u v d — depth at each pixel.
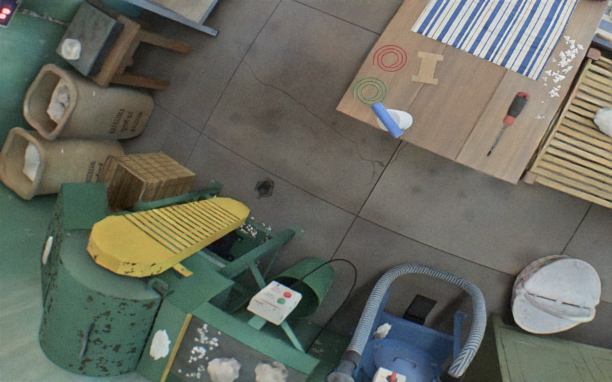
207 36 1.719
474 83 0.935
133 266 0.673
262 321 0.798
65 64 1.394
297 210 1.536
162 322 0.669
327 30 1.717
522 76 0.937
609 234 1.501
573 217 1.523
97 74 1.232
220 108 1.639
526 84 0.933
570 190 1.156
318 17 1.731
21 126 1.224
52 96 1.199
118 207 1.369
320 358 1.159
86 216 0.800
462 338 1.394
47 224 1.031
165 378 0.640
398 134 0.689
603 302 1.423
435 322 1.415
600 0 0.953
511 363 1.006
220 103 1.644
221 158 1.586
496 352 1.071
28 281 0.727
